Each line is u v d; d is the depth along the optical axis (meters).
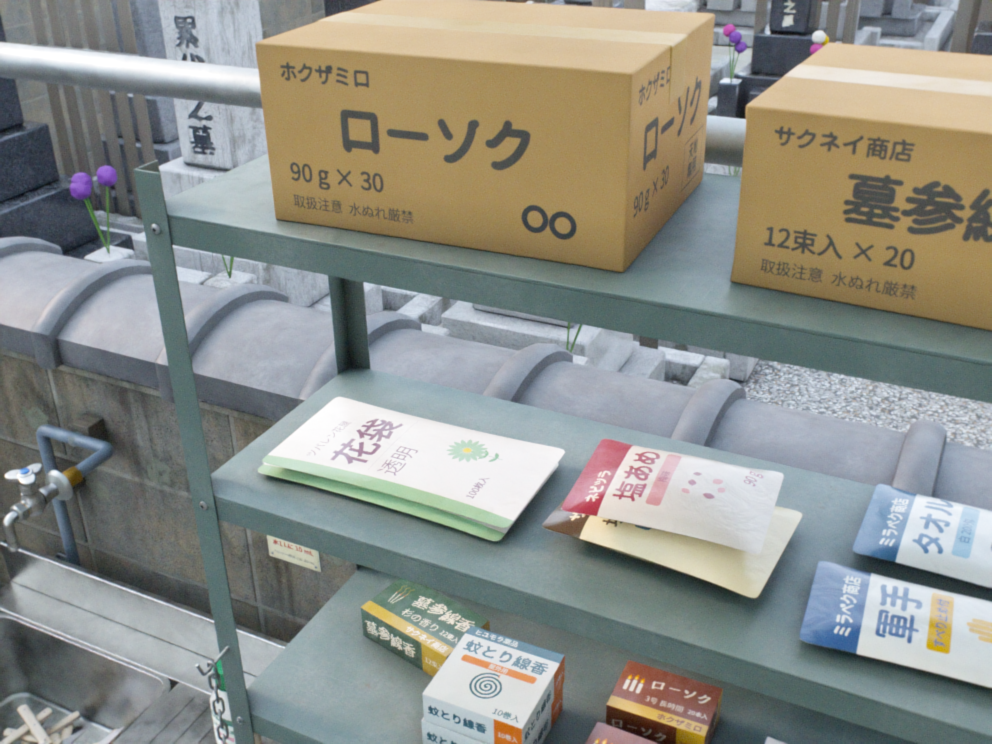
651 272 0.867
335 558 1.762
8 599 1.997
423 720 1.239
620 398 1.436
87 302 1.769
